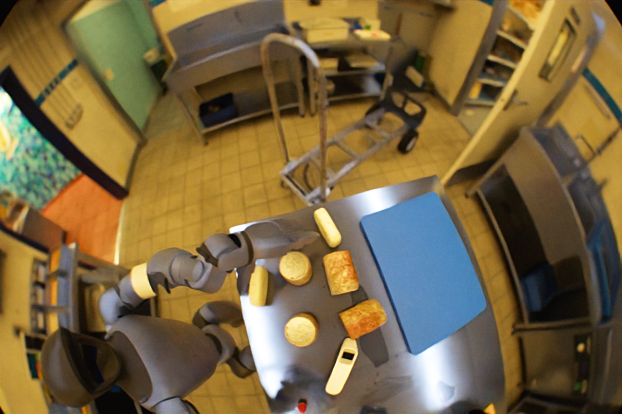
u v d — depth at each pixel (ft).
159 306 4.278
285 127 6.450
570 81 1.300
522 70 1.565
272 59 4.392
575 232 1.601
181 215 5.339
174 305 4.302
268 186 5.537
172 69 3.980
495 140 3.490
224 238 1.014
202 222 5.209
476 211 4.917
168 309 4.254
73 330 1.341
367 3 4.263
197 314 2.126
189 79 4.070
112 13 2.913
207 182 5.739
